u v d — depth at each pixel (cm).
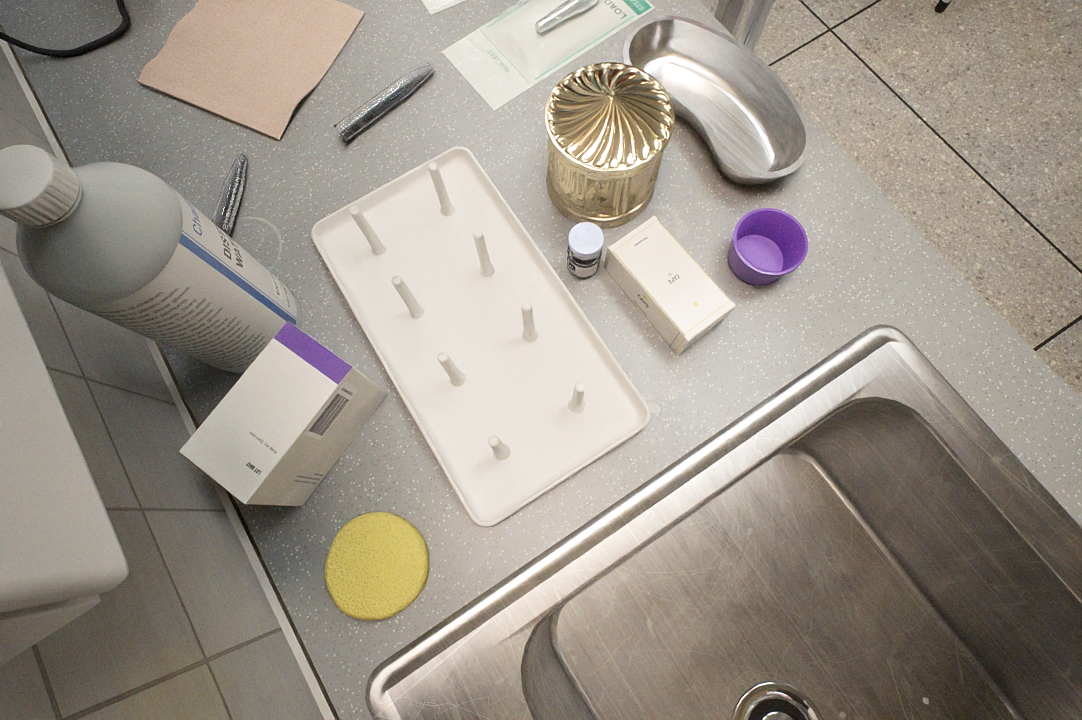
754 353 47.6
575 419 46.1
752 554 60.2
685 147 53.2
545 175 52.8
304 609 43.2
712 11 169.1
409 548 42.6
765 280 47.7
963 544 49.4
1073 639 44.5
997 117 156.5
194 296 35.6
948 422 45.4
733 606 58.9
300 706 38.9
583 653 58.1
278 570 44.0
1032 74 159.9
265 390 38.6
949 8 166.9
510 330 48.3
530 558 43.7
